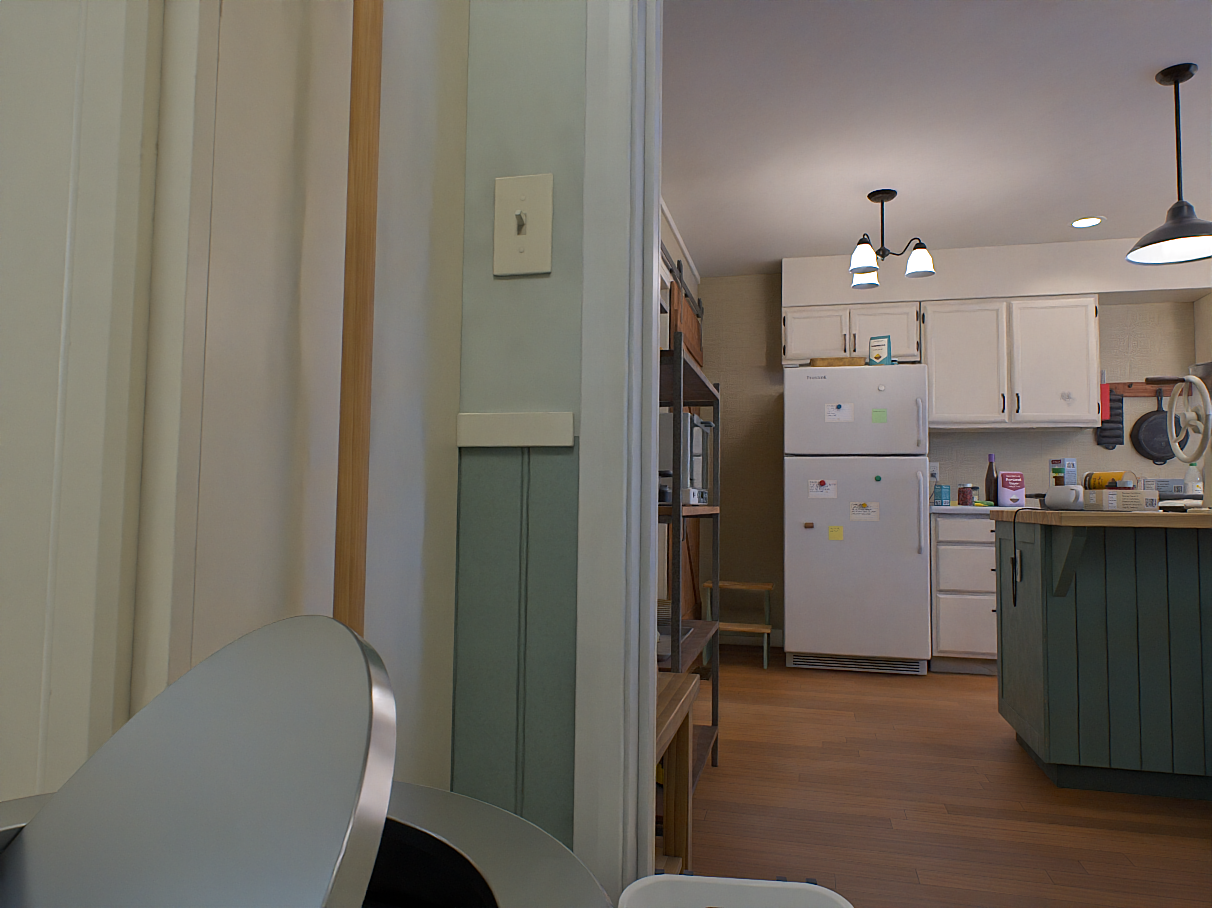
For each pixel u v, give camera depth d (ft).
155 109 1.727
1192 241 9.406
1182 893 6.289
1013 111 10.254
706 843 7.102
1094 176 12.222
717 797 8.221
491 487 2.979
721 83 9.666
